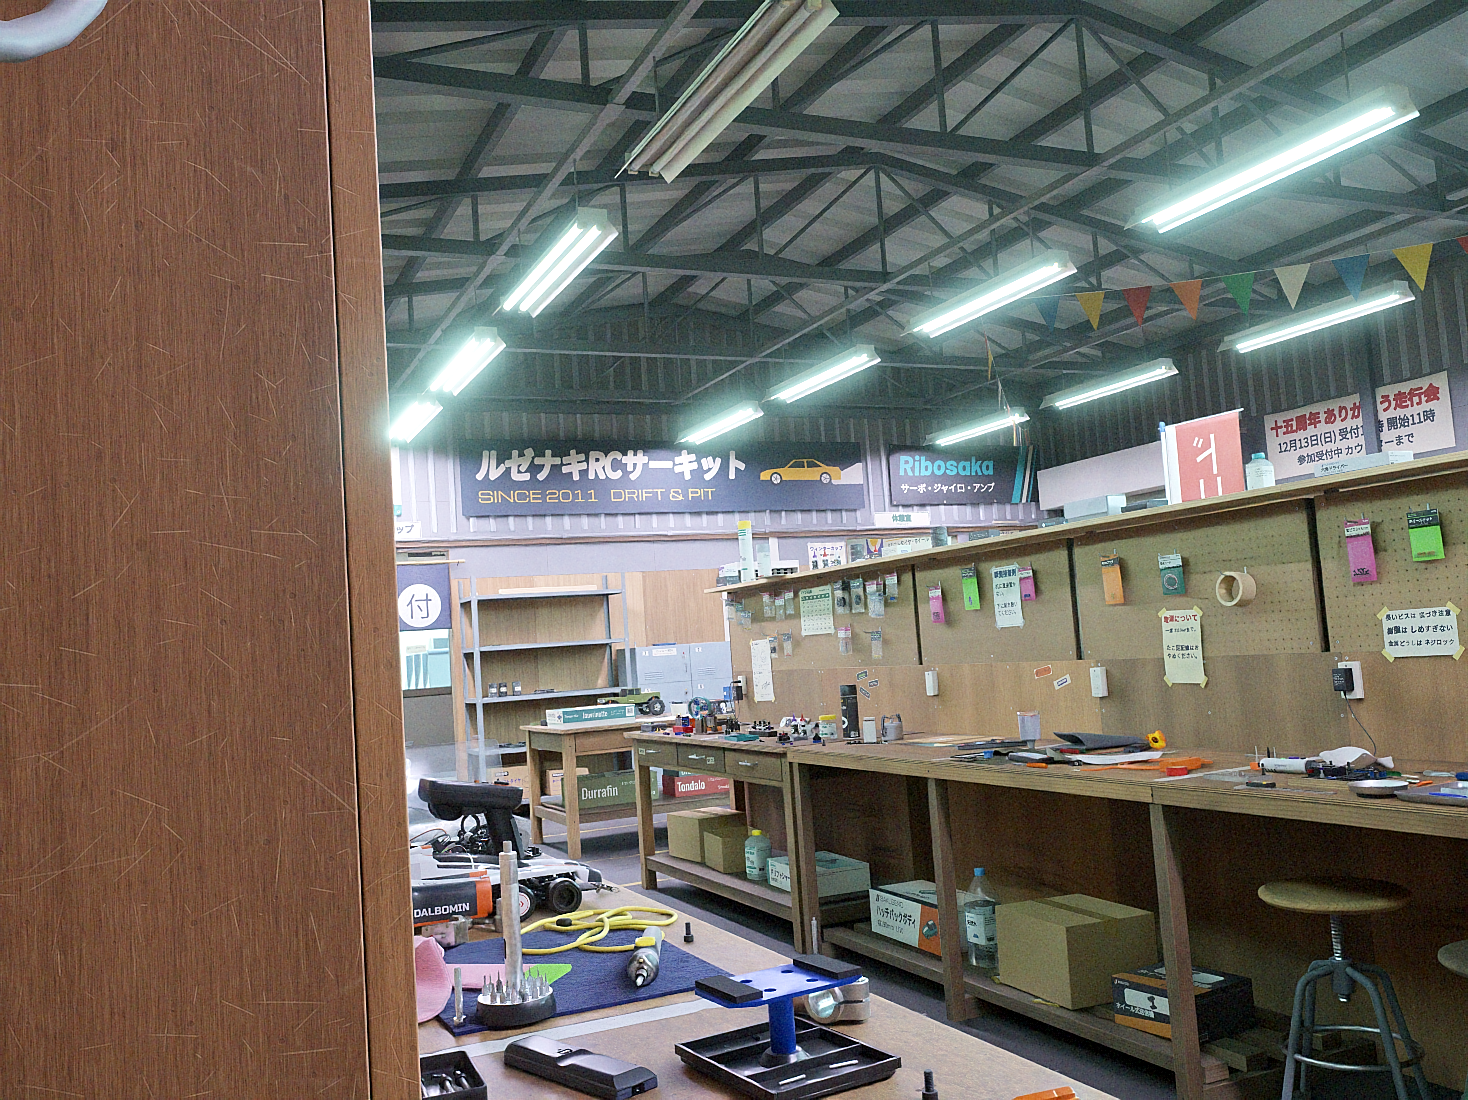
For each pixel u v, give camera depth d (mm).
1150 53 6258
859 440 11209
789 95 6552
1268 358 9818
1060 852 4138
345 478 317
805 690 5740
